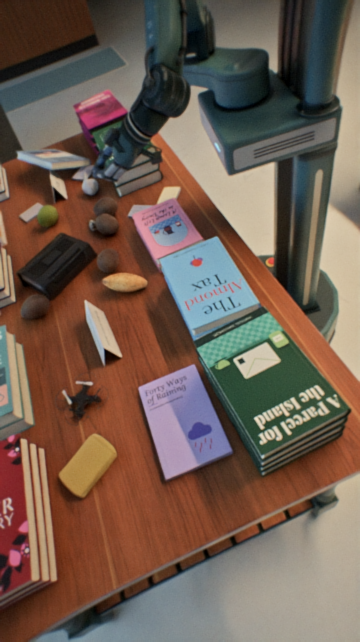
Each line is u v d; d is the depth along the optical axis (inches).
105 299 39.91
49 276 40.85
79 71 165.02
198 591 48.30
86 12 169.39
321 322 56.23
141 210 47.13
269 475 26.45
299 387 24.59
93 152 59.02
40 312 39.06
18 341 38.96
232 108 35.30
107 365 34.82
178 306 37.08
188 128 117.52
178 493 27.01
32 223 51.10
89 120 54.91
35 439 31.94
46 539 25.81
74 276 42.60
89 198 51.80
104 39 182.09
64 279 41.59
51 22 168.11
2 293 41.00
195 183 48.65
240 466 27.19
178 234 40.31
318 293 59.40
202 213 44.86
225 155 33.15
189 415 29.60
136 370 33.82
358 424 27.21
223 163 34.61
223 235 41.85
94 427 31.42
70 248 42.77
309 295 54.83
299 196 41.69
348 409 23.44
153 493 27.37
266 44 140.13
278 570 47.84
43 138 134.89
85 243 42.91
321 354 30.97
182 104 25.95
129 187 49.91
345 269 73.08
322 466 26.09
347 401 28.32
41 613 24.69
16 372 34.17
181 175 50.36
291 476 26.12
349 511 49.90
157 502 26.96
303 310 57.26
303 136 32.89
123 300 39.28
